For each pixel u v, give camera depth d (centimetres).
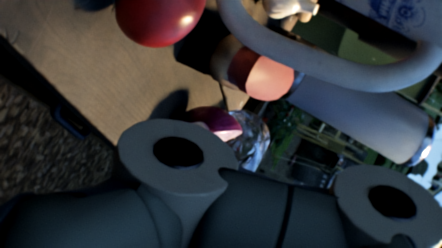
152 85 45.5
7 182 197.0
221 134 52.1
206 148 11.3
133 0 29.6
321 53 39.6
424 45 37.5
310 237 10.3
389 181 11.7
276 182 10.7
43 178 221.4
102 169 272.6
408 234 10.3
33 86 76.3
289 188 10.8
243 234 10.3
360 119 69.7
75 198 9.4
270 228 10.3
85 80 35.2
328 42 114.0
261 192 10.5
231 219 10.3
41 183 221.9
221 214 10.3
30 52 28.3
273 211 10.4
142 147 10.8
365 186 11.3
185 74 51.1
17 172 199.9
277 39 40.2
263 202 10.4
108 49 35.9
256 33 40.5
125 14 30.2
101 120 40.2
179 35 31.7
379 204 10.8
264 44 40.3
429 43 37.2
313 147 1051.5
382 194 11.1
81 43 32.5
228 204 10.3
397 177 11.9
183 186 10.1
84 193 9.8
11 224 9.0
